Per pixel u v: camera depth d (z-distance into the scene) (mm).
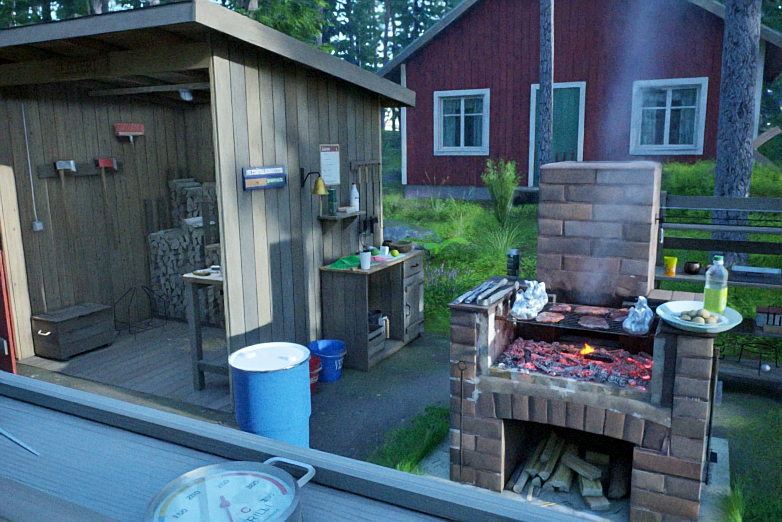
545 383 2842
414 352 5267
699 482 2598
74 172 5473
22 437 348
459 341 2992
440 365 4953
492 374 2955
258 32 3662
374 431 3836
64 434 351
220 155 3797
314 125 4660
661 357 2592
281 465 304
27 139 5097
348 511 274
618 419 2707
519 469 3159
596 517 2828
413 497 271
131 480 302
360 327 4777
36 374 4862
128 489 294
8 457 326
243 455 314
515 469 3206
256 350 3233
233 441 317
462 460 3096
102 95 5519
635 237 3063
